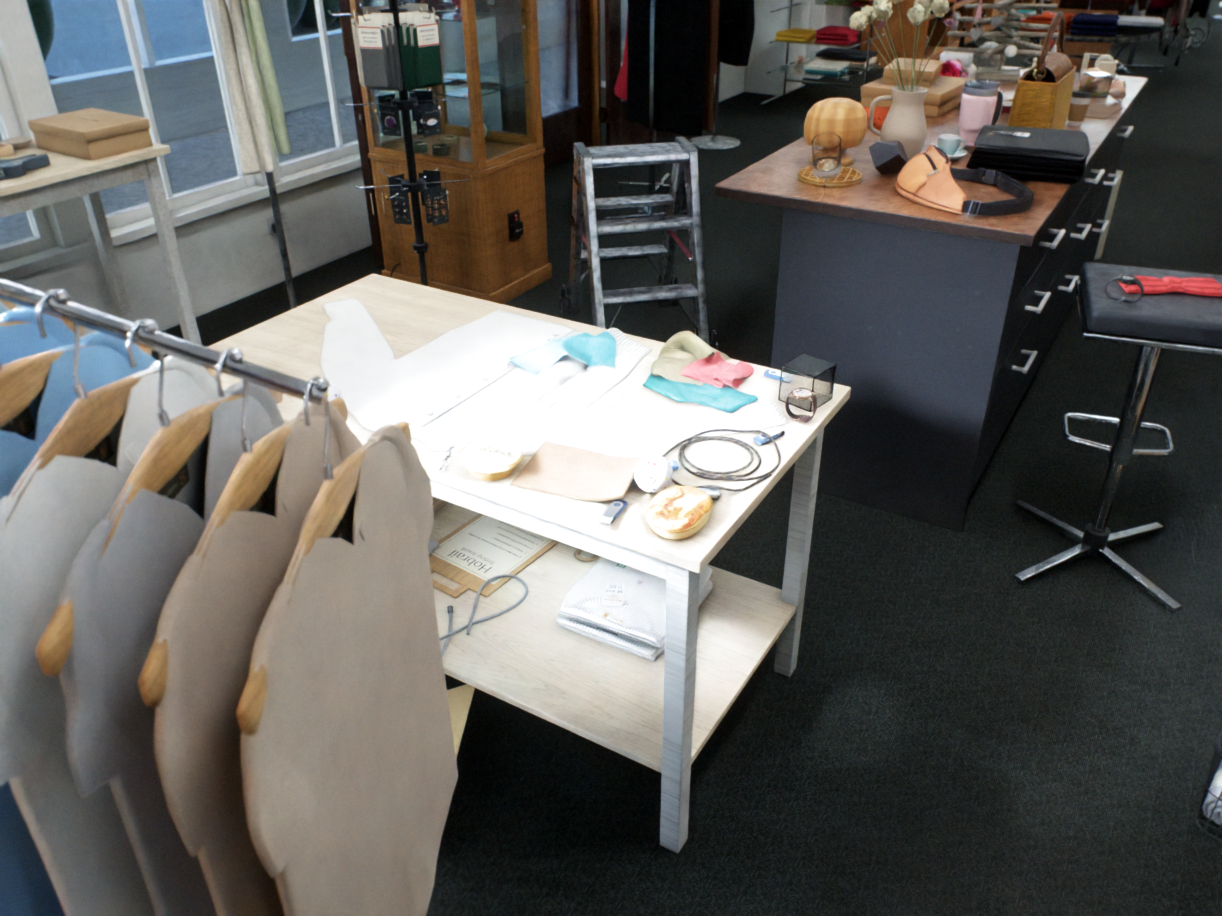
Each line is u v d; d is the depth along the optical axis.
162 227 3.423
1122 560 2.672
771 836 1.968
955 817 2.005
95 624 0.733
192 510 0.863
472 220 4.136
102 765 0.750
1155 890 1.860
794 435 1.839
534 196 4.368
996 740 2.180
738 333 4.076
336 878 0.883
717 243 5.043
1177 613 2.544
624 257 4.112
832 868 1.905
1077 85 3.926
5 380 0.827
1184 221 5.308
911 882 1.877
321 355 2.145
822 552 2.778
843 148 2.858
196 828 0.757
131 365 0.784
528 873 1.899
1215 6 13.120
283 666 0.752
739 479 1.700
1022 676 2.350
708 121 5.018
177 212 4.048
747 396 1.959
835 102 2.825
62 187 3.092
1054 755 2.142
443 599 2.268
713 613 2.220
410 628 1.082
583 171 3.566
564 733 2.204
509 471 1.709
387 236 4.434
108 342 0.966
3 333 0.916
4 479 0.821
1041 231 2.452
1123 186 5.886
